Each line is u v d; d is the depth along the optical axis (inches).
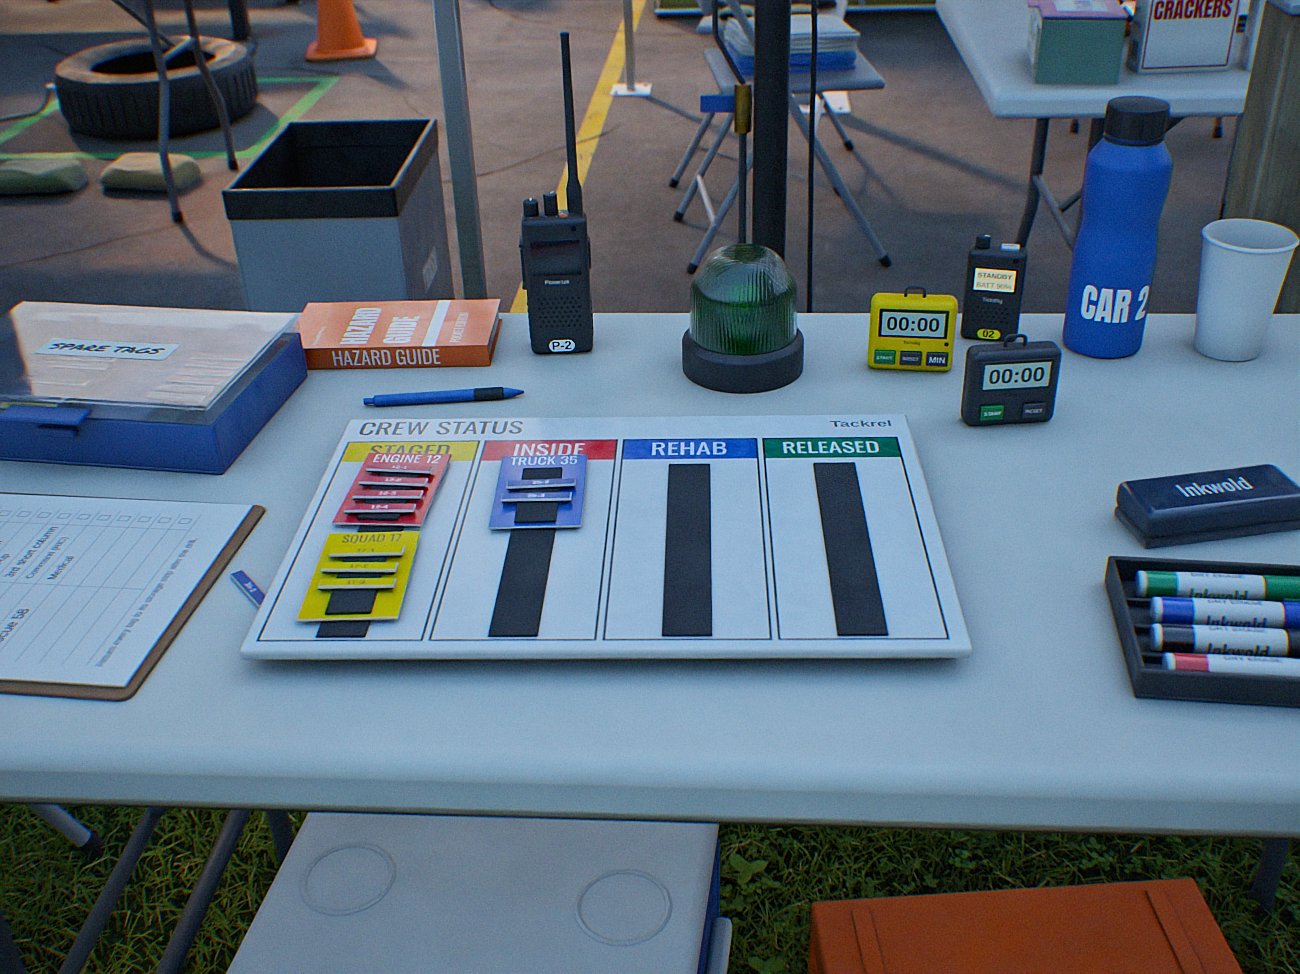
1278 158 59.88
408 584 35.50
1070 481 40.61
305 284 89.24
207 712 32.54
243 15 224.05
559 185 156.13
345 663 34.02
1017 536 38.13
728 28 128.92
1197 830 30.22
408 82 198.84
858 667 33.31
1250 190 61.25
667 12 230.08
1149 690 31.81
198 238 144.43
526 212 46.72
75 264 138.84
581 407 45.65
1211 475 38.41
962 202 147.36
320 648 33.26
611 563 36.07
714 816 30.98
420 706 32.51
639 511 38.29
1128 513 37.91
